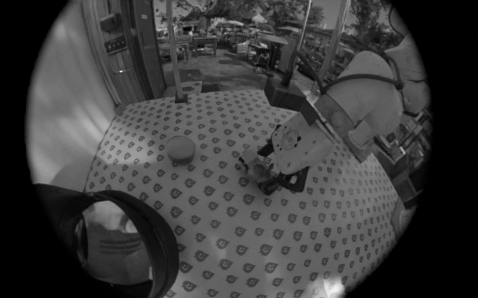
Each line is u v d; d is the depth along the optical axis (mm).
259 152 281
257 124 435
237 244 176
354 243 121
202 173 291
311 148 145
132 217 108
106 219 146
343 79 107
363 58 81
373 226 130
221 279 117
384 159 1265
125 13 653
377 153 1395
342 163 318
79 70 182
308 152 147
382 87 70
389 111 76
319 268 107
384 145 1571
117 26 763
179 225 194
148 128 383
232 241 180
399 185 535
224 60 4255
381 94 75
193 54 5034
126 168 265
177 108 474
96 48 227
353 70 97
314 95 688
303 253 146
